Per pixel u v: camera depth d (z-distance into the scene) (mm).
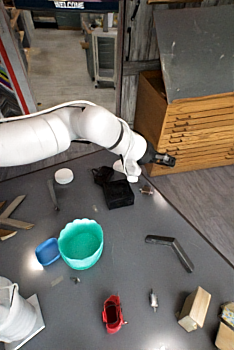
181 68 1764
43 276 829
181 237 961
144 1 1950
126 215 1038
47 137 308
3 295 510
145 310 758
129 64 2252
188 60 1786
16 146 286
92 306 761
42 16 7772
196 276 845
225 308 743
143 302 774
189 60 1787
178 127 1919
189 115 1849
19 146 288
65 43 6613
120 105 2588
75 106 364
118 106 2652
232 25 1903
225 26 1891
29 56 5538
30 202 1088
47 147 313
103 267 853
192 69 1779
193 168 2522
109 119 360
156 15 1802
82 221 890
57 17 7510
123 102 2557
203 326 737
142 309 759
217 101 1808
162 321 739
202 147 2218
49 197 1114
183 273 850
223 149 2329
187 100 1707
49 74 4768
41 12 7801
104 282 815
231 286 828
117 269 849
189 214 2068
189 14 1854
